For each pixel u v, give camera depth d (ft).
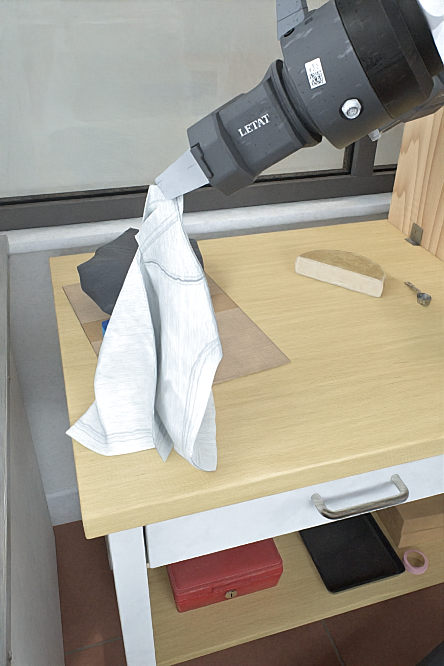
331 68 1.185
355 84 1.187
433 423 2.031
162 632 3.234
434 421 2.039
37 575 2.871
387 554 3.660
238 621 3.294
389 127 2.681
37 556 2.999
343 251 2.975
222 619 3.303
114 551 1.935
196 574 3.255
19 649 2.024
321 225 3.921
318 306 2.687
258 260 3.076
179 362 1.719
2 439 1.744
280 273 2.956
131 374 1.901
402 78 1.170
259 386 2.186
